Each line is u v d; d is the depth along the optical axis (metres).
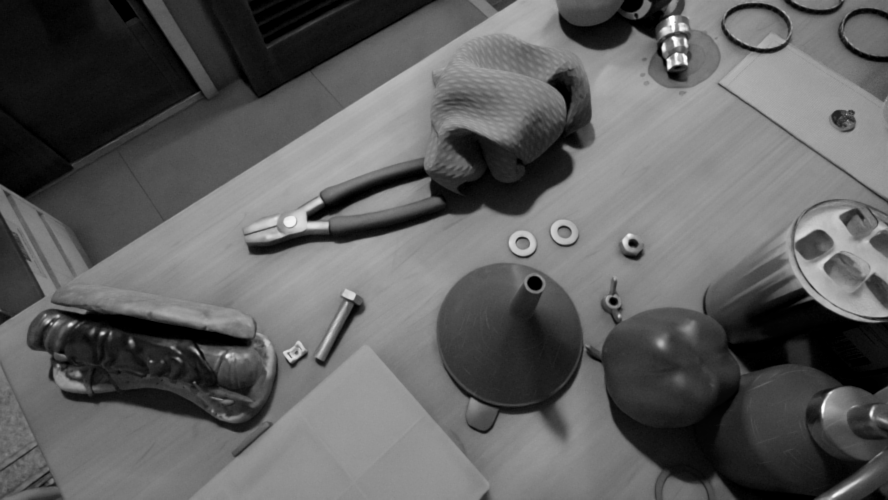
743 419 0.318
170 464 0.371
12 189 1.400
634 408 0.344
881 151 0.468
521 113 0.398
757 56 0.510
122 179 1.471
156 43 1.383
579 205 0.451
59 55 1.246
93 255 1.381
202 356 0.353
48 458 0.373
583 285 0.423
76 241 1.375
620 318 0.393
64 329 0.363
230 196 0.455
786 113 0.485
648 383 0.330
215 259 0.432
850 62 0.512
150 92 1.481
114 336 0.357
